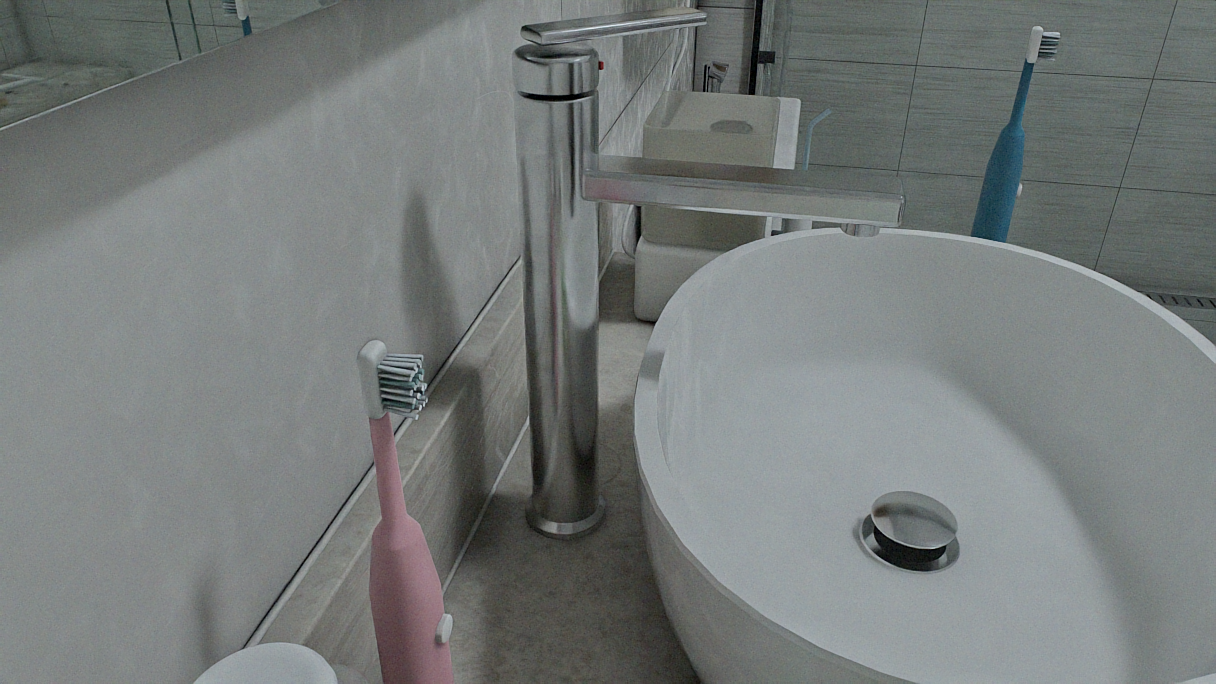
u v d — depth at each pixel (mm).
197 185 299
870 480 582
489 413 573
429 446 476
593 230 471
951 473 588
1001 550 527
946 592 499
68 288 249
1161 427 533
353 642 409
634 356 747
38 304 240
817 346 670
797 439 615
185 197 293
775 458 597
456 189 532
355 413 433
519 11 611
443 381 528
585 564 540
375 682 439
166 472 299
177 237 292
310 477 396
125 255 270
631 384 710
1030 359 629
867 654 321
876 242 650
